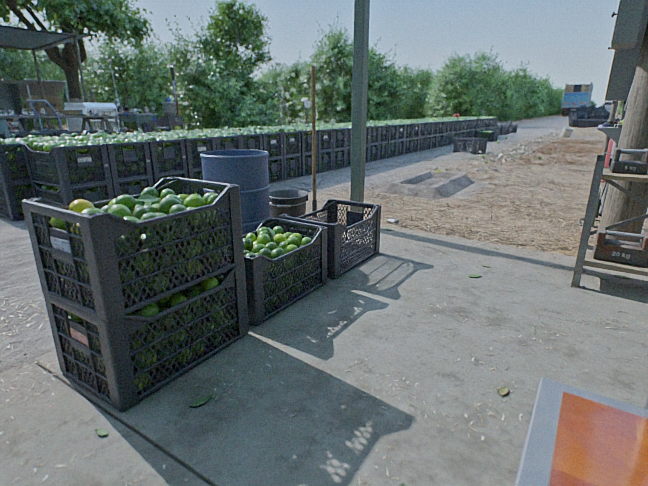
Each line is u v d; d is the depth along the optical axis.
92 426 1.142
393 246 2.634
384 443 1.080
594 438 0.933
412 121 8.959
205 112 11.467
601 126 3.014
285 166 5.087
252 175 2.309
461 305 1.839
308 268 1.935
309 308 1.811
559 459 0.876
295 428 1.130
